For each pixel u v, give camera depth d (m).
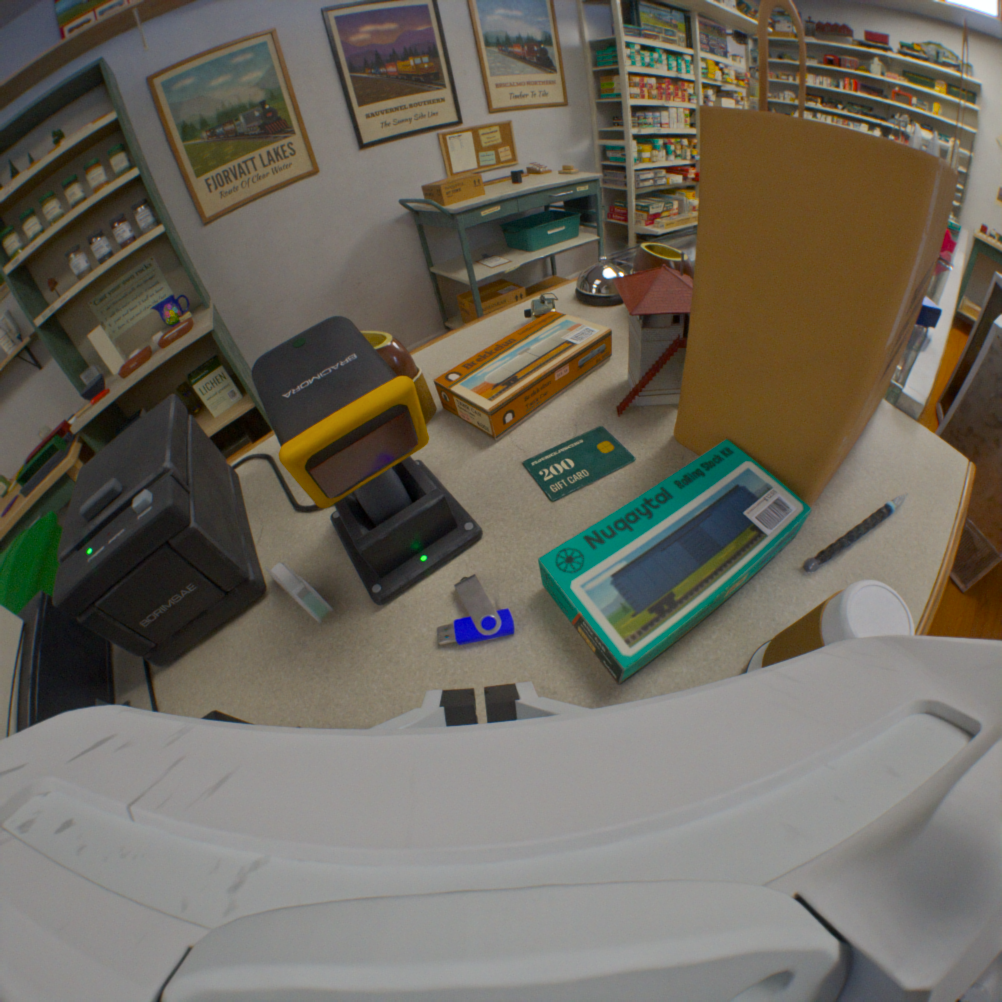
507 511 0.335
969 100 0.826
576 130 1.894
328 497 0.193
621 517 0.267
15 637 0.176
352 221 1.624
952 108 1.016
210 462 0.335
